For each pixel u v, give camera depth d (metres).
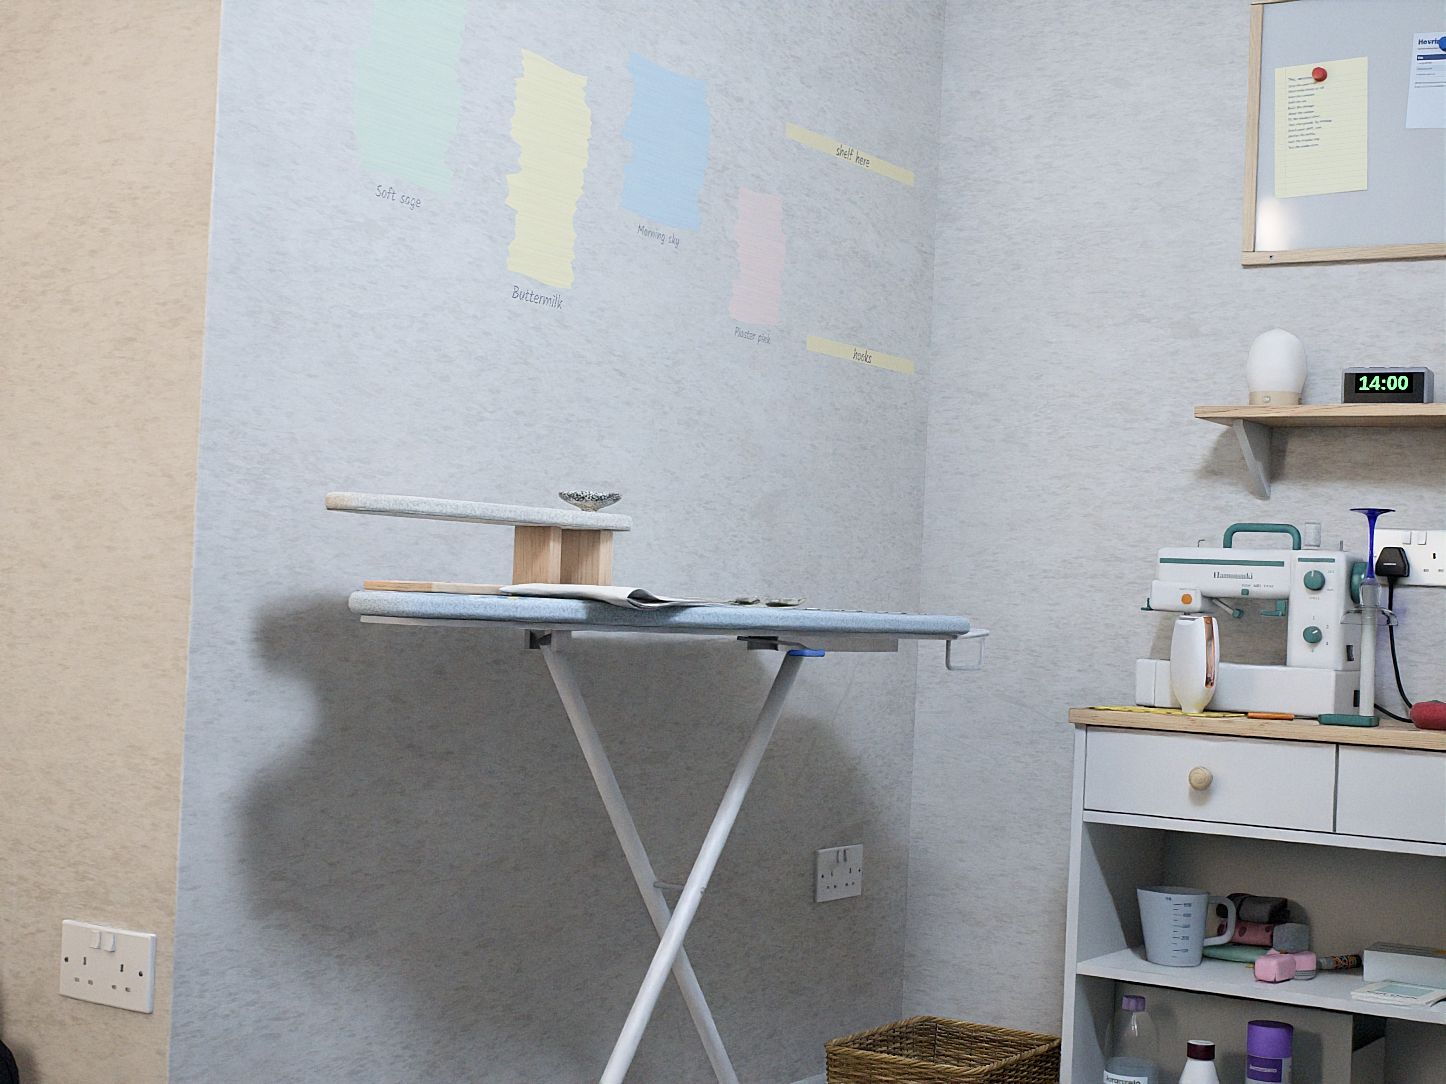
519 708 2.849
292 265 2.480
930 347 3.792
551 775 2.911
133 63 2.453
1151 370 3.569
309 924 2.529
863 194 3.581
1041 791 3.641
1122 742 3.187
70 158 2.504
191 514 2.369
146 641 2.398
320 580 2.531
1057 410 3.657
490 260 2.777
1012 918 3.659
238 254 2.409
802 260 3.423
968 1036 3.640
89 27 2.497
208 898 2.394
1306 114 3.436
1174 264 3.556
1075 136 3.662
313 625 2.523
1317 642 3.201
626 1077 3.074
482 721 2.786
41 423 2.509
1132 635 3.566
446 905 2.735
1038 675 3.653
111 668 2.427
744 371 3.289
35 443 2.514
